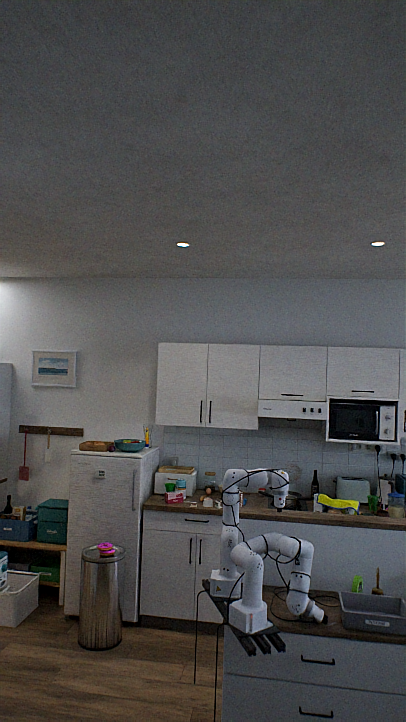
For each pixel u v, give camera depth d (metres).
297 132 1.698
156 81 1.432
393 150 1.801
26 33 1.245
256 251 3.292
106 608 3.294
